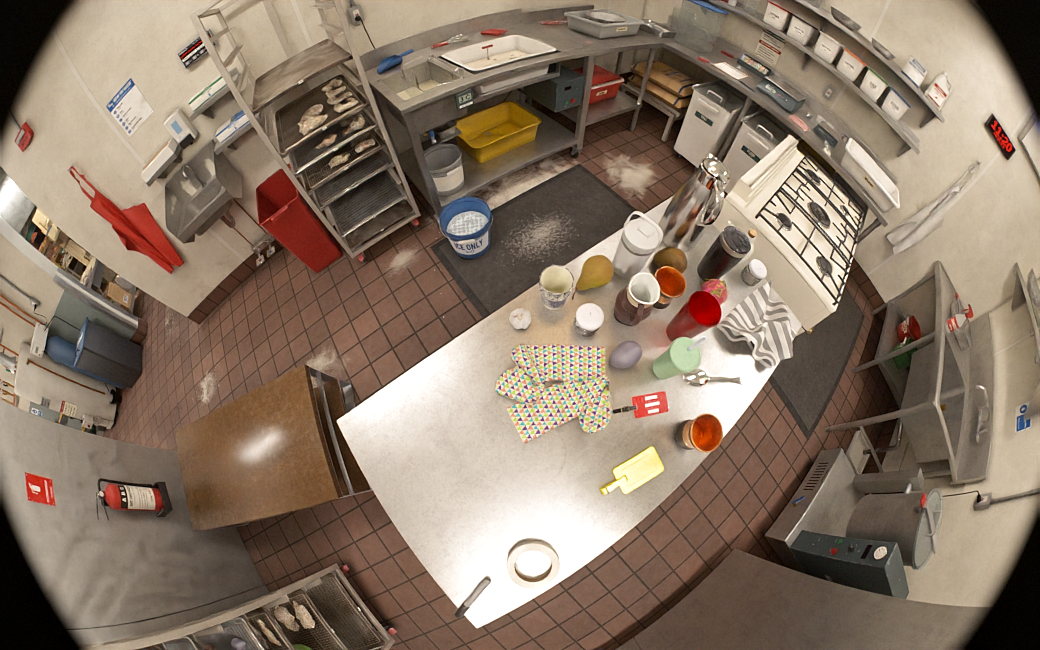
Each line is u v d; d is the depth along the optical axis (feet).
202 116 2.885
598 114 6.690
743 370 2.252
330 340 5.545
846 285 5.890
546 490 1.972
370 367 5.334
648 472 1.976
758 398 4.923
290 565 3.723
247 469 3.199
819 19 2.675
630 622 3.461
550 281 2.437
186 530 2.574
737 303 2.495
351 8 3.234
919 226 3.165
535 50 4.765
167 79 1.796
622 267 2.470
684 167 7.315
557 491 1.967
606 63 7.986
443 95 3.869
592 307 2.287
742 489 4.280
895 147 2.999
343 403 4.584
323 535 4.072
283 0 2.351
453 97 4.209
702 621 2.503
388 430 2.138
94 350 3.121
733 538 3.923
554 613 3.630
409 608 3.620
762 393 4.955
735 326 2.315
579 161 7.295
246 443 3.356
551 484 1.988
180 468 3.022
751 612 2.044
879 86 2.295
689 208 2.248
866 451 3.827
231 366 5.304
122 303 4.909
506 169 6.291
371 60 4.354
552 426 2.120
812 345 5.239
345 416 2.172
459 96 3.987
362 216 5.286
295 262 6.326
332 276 6.121
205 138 3.233
